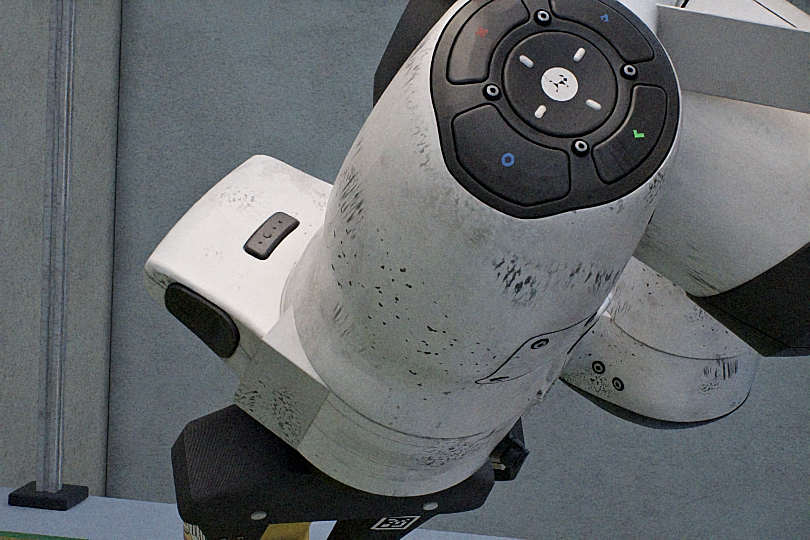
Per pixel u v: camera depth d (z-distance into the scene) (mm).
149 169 3182
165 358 3213
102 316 3180
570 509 3115
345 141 3116
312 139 3126
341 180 554
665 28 562
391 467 611
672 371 1039
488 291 520
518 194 499
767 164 571
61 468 1857
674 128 514
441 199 506
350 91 3106
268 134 3138
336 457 616
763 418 3042
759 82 559
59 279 1820
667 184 581
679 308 1015
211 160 3161
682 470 3074
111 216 3189
